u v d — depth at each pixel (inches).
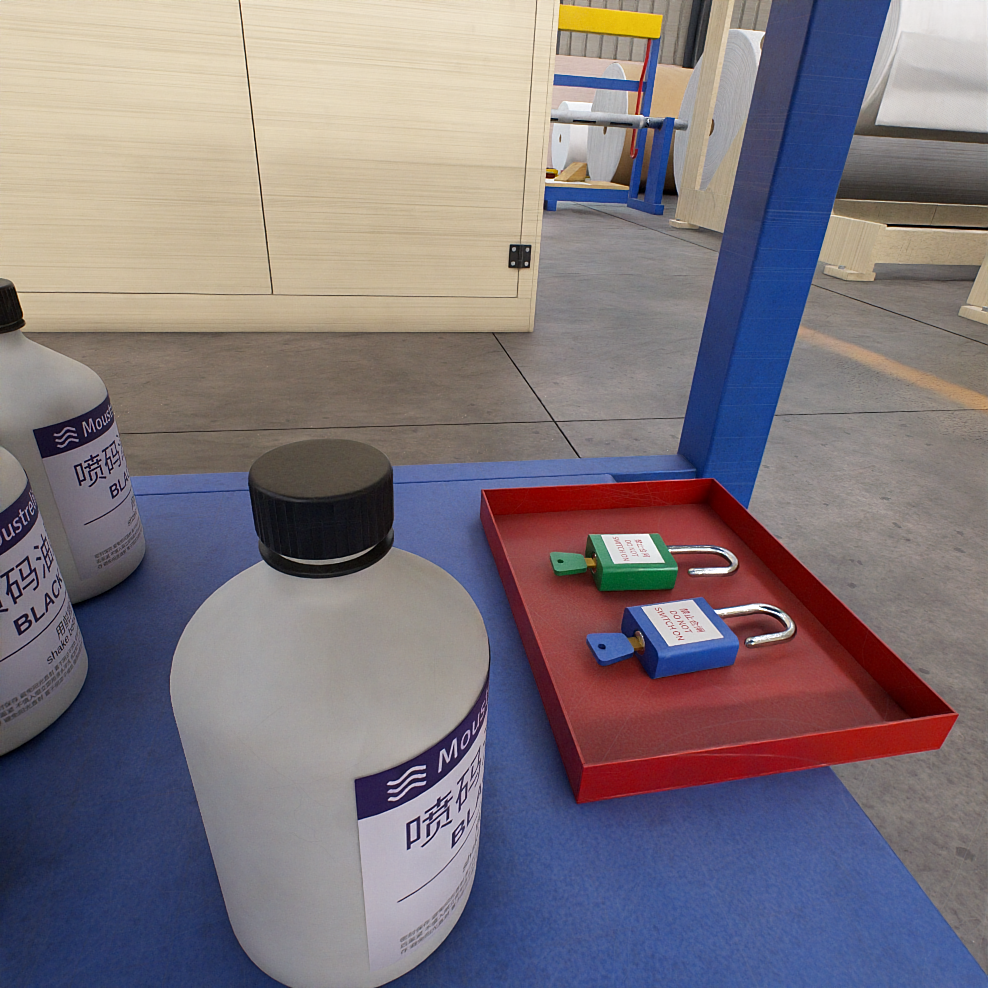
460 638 6.65
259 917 6.96
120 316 53.29
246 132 48.83
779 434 42.28
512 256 56.93
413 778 6.10
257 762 5.64
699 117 136.32
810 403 47.84
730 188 126.52
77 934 8.10
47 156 47.16
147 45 45.22
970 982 8.18
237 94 47.58
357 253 54.52
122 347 50.47
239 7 45.31
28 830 9.23
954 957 8.43
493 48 49.32
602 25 155.74
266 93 47.90
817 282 92.91
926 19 98.22
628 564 14.51
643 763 9.88
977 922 15.78
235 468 34.10
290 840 6.08
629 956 8.23
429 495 18.30
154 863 8.92
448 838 7.06
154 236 50.97
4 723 9.92
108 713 11.09
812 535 31.34
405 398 44.25
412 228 54.41
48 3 43.16
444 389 46.21
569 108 303.62
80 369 12.77
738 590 15.07
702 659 12.41
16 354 11.81
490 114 51.44
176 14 44.72
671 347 58.99
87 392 12.45
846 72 15.41
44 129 46.36
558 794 10.20
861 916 8.82
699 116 136.30
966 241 97.63
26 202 48.26
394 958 7.42
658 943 8.38
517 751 10.87
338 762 5.66
